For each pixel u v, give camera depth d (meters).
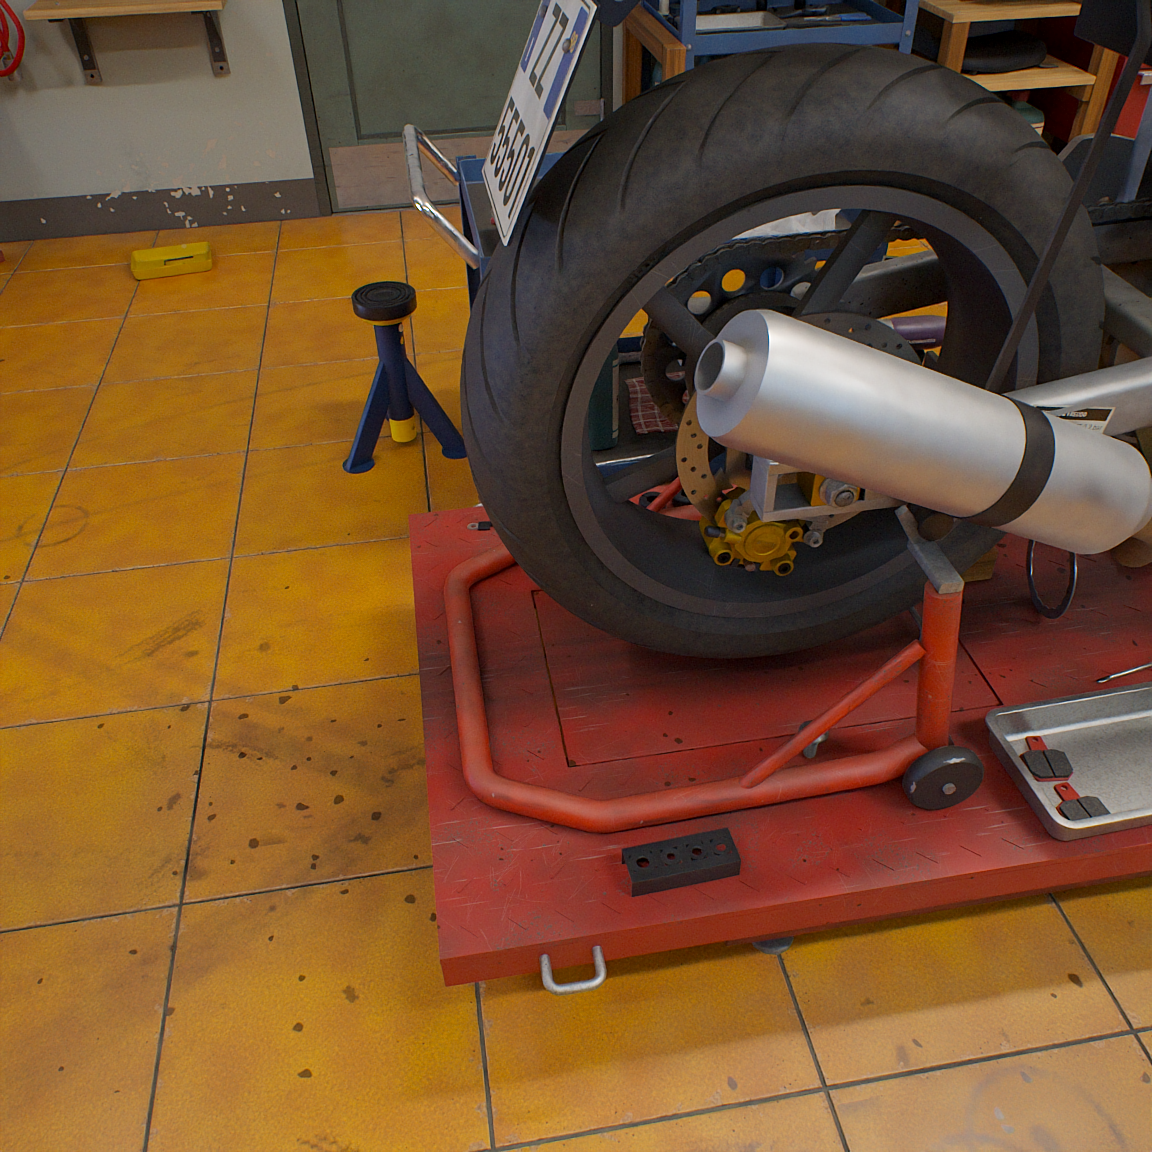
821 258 1.402
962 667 1.210
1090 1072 1.042
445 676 1.216
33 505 1.856
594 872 1.003
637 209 0.800
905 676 1.201
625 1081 1.045
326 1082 1.050
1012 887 1.025
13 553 1.747
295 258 2.708
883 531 1.116
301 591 1.654
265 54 2.658
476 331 0.909
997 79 2.581
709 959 1.146
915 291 1.134
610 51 2.791
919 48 2.654
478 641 1.261
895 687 1.187
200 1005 1.117
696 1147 0.995
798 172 0.800
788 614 1.124
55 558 1.734
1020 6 2.488
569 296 0.833
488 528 1.434
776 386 0.691
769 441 0.719
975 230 0.868
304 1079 1.053
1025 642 1.240
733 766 1.102
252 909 1.207
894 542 1.105
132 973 1.147
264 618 1.605
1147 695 1.130
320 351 2.297
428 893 1.219
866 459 0.740
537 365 0.866
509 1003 1.111
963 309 1.001
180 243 2.805
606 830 1.024
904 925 1.174
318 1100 1.037
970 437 0.755
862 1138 0.998
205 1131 1.016
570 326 0.848
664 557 1.094
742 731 1.140
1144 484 0.828
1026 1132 0.999
